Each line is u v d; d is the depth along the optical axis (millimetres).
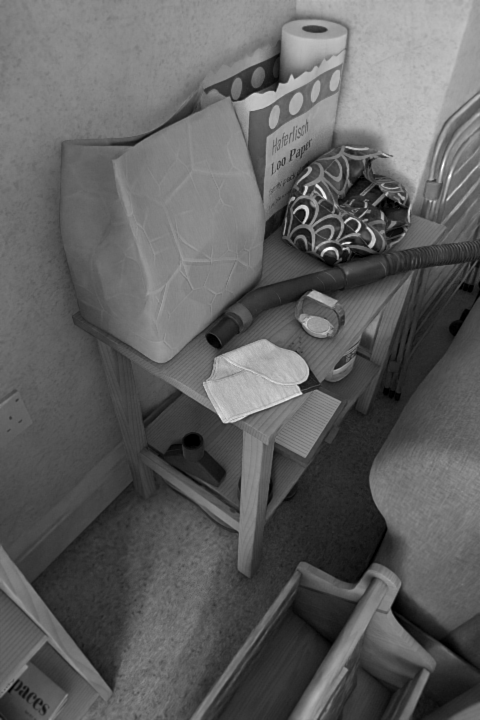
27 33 593
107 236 688
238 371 742
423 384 784
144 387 1152
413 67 918
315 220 894
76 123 700
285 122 846
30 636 645
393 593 720
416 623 895
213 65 867
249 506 891
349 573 1130
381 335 1217
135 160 604
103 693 921
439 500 658
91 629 1042
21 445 904
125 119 766
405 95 953
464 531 661
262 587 1106
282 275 905
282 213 982
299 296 833
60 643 683
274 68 946
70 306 848
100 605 1073
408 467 667
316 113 919
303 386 727
